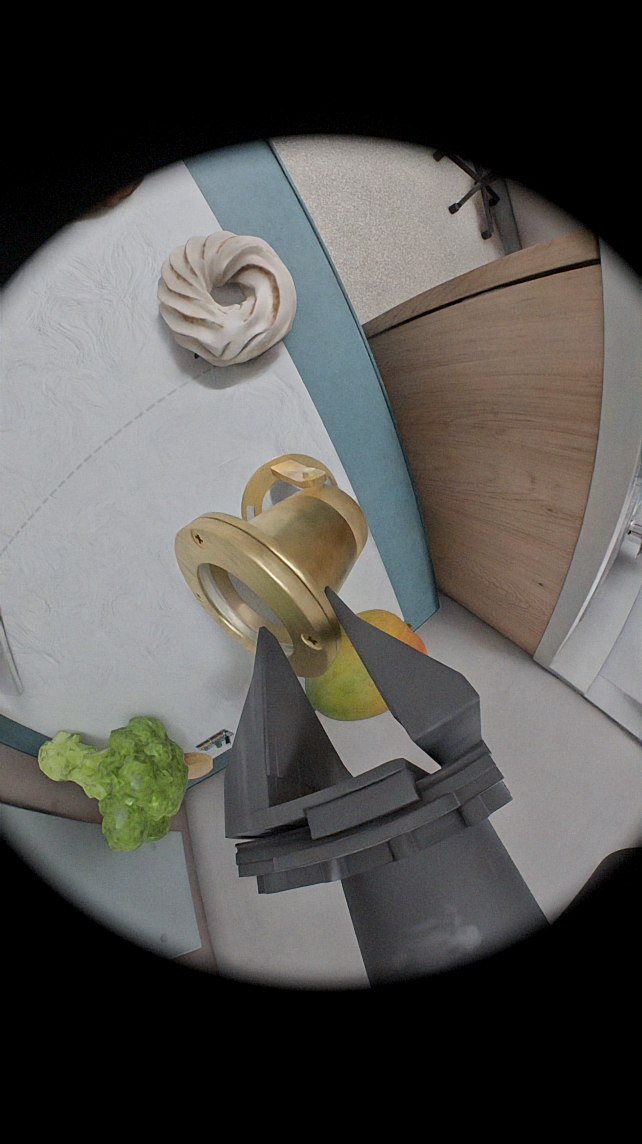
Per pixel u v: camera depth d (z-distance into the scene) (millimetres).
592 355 89
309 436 202
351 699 229
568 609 222
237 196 85
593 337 82
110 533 159
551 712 267
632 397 82
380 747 353
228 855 283
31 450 107
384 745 353
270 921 190
